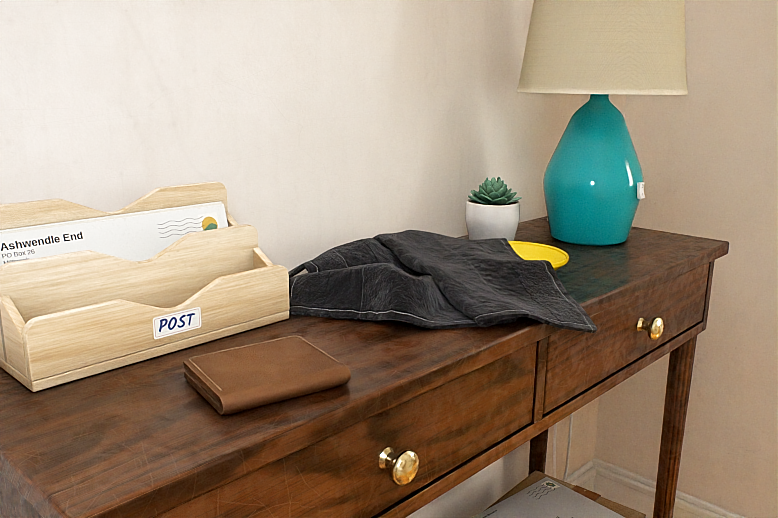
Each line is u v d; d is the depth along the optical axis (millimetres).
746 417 1484
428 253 919
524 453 1499
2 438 500
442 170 1138
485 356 688
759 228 1403
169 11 762
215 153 833
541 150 1338
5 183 675
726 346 1487
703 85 1430
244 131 857
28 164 686
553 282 839
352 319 752
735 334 1471
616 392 1684
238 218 873
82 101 713
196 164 818
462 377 692
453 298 769
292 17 877
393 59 1016
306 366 585
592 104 1086
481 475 1390
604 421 1720
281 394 553
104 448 488
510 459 1461
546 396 823
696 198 1478
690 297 1103
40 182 697
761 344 1438
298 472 553
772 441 1456
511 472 1474
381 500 635
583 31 981
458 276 813
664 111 1493
